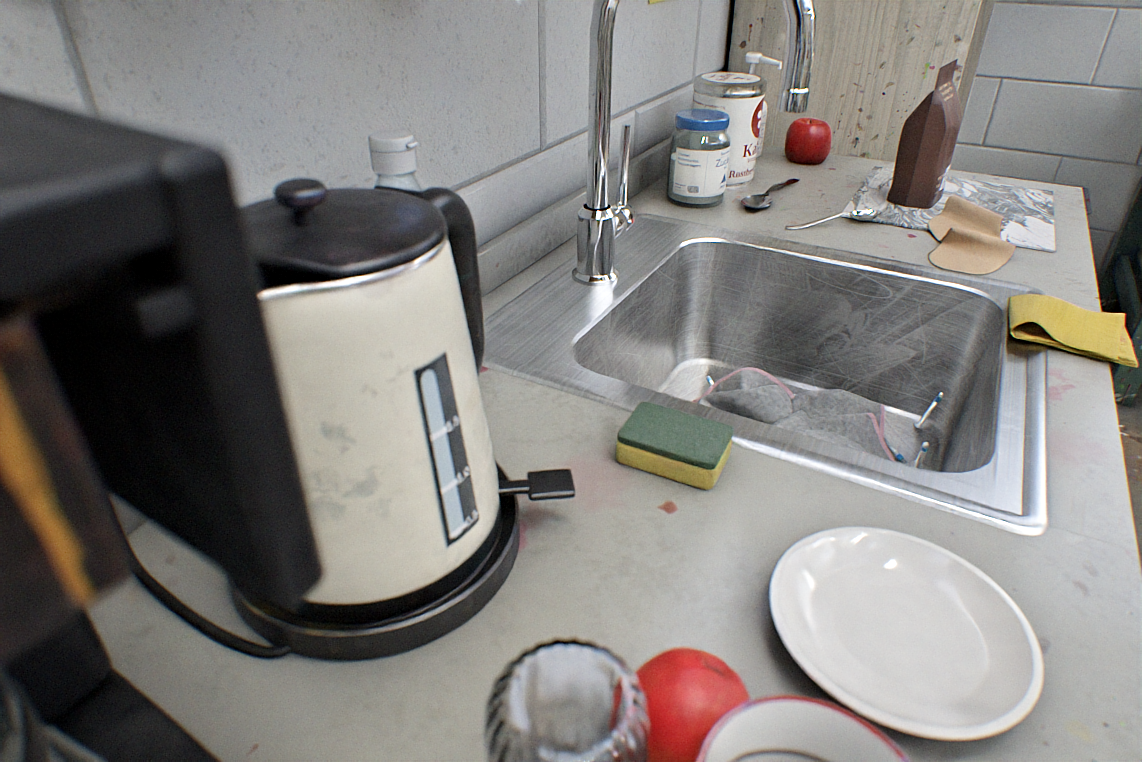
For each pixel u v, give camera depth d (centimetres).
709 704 31.6
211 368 12.9
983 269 85.3
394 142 52.7
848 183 113.7
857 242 92.8
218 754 35.5
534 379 64.2
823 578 44.0
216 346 12.7
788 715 28.2
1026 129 272.2
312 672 39.4
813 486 52.6
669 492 52.0
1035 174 277.3
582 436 57.5
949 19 115.5
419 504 38.2
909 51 120.1
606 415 60.0
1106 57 251.7
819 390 87.7
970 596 42.5
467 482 40.5
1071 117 264.0
